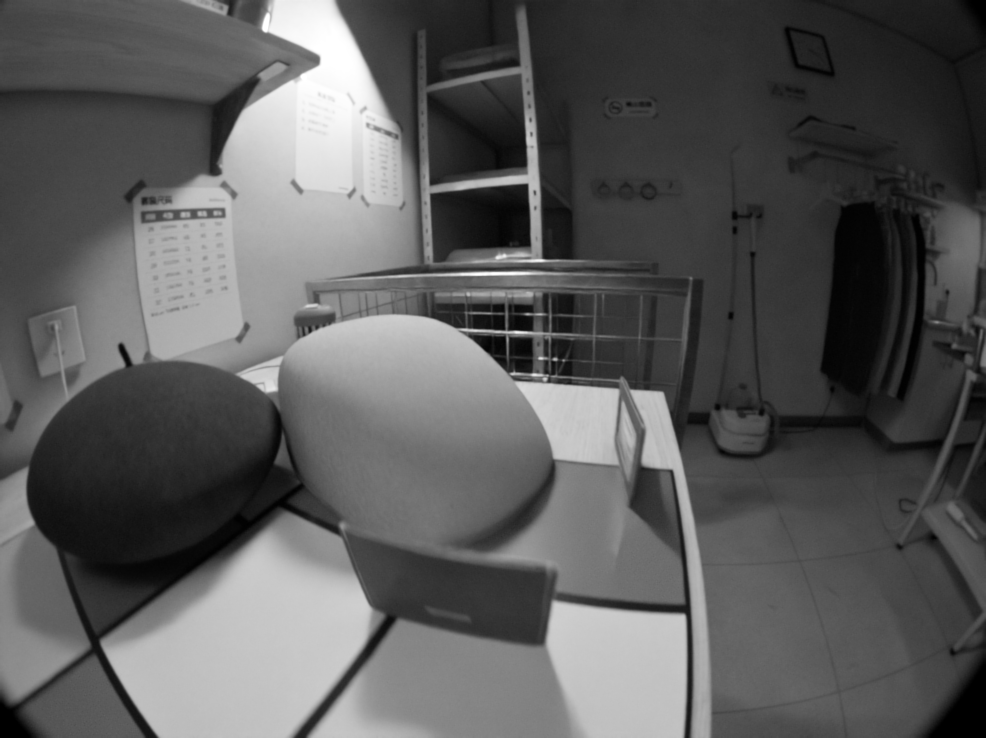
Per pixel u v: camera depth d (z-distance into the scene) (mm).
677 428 513
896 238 884
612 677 112
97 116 255
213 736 60
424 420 234
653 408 398
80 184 266
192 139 441
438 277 597
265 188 628
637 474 228
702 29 1333
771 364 1736
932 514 479
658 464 288
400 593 146
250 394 270
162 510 143
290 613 149
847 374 1252
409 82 1068
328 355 263
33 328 222
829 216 1368
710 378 1913
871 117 1010
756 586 809
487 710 103
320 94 712
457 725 95
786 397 1732
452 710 103
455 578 132
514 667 126
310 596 164
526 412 292
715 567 954
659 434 338
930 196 868
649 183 1705
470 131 1608
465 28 1437
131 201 361
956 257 881
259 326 658
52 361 254
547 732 89
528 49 926
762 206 1419
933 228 931
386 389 242
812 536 910
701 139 1580
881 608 438
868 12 630
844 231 1228
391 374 252
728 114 1466
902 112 848
